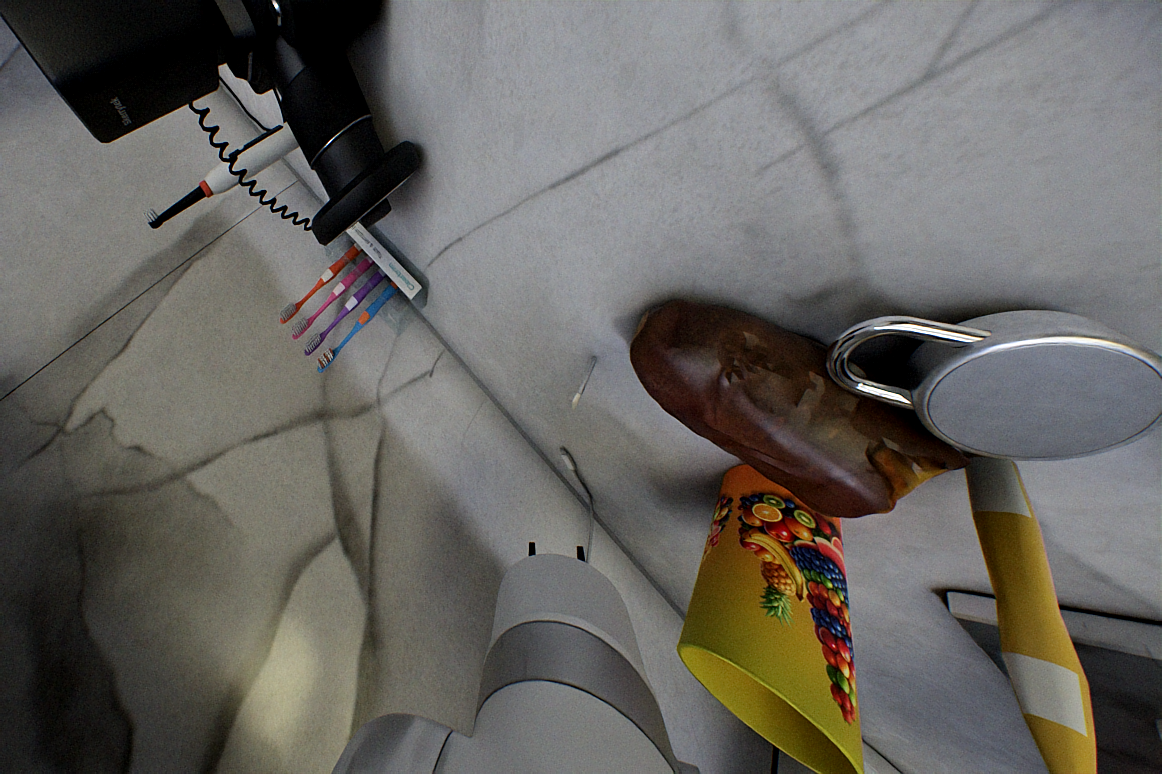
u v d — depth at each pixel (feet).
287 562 1.094
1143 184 0.252
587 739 0.260
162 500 1.074
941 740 0.710
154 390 1.192
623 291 0.708
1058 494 0.381
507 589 0.512
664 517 1.045
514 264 0.916
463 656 1.105
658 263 0.617
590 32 0.493
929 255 0.362
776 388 0.459
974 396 0.332
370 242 1.377
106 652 0.903
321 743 0.941
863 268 0.411
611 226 0.647
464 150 0.816
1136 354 0.257
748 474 0.686
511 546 1.276
